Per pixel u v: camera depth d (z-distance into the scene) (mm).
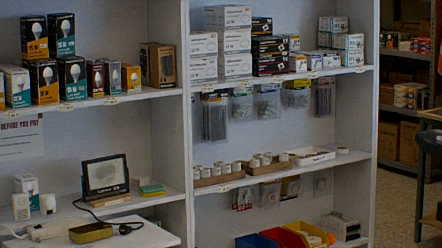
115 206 2672
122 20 2817
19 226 2467
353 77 3354
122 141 2901
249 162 3106
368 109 3302
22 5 2590
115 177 2727
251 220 3314
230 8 2829
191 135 2784
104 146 2862
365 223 3407
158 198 2757
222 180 2927
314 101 3402
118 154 2738
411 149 6403
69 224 2497
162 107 2868
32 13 2616
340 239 3373
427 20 6309
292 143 3371
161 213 2986
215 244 3227
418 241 4961
